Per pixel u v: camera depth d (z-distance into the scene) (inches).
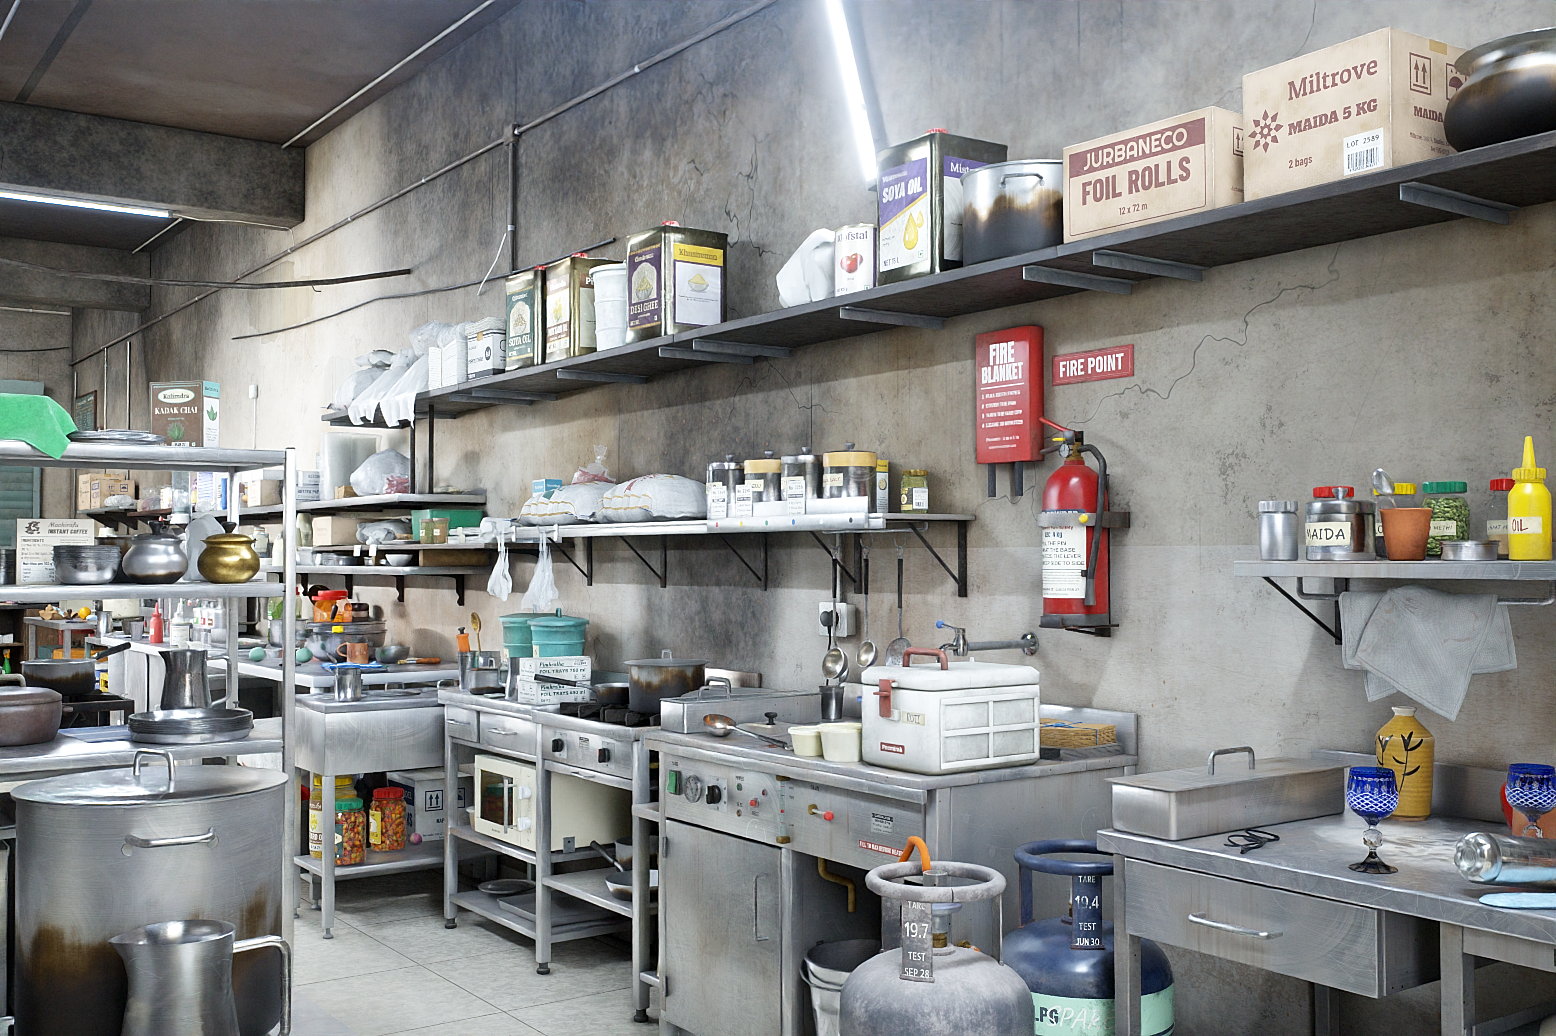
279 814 65.88
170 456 132.31
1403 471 108.38
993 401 140.09
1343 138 99.26
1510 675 101.79
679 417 188.57
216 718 142.92
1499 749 102.34
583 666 187.39
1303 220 105.44
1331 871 86.20
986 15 144.32
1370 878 84.31
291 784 137.70
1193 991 122.90
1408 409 108.13
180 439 142.58
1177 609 124.75
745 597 176.17
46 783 64.67
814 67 166.59
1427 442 106.91
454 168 246.11
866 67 159.13
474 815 203.27
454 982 178.70
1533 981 100.24
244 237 340.99
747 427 176.30
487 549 212.51
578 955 190.66
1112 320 130.92
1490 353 103.23
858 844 121.97
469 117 241.56
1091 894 105.65
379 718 203.87
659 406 192.53
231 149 298.76
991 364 140.35
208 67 256.41
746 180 177.16
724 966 137.68
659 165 193.33
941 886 101.03
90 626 387.68
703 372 184.19
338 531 250.91
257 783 64.93
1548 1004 83.89
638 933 163.12
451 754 205.06
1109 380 131.11
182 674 145.58
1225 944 91.39
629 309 176.21
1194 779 99.11
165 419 143.04
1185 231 108.79
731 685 177.18
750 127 176.63
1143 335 128.08
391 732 204.80
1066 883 122.67
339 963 187.21
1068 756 124.14
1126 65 130.02
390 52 249.04
